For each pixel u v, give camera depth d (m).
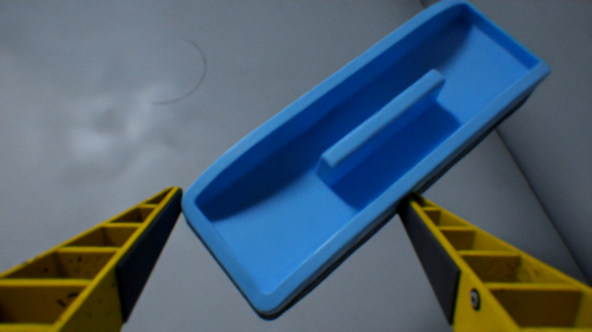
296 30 0.366
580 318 0.093
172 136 0.320
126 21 0.368
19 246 0.283
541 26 0.260
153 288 0.272
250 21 0.369
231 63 0.350
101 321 0.092
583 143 0.253
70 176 0.305
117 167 0.308
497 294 0.092
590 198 0.259
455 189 0.303
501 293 0.092
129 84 0.340
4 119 0.324
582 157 0.256
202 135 0.320
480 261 0.107
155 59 0.351
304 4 0.379
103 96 0.334
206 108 0.331
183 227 0.289
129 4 0.376
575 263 0.282
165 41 0.359
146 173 0.306
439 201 0.299
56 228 0.288
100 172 0.306
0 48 0.353
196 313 0.266
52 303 0.092
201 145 0.317
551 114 0.270
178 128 0.323
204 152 0.314
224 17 0.371
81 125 0.323
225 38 0.361
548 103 0.270
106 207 0.295
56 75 0.342
